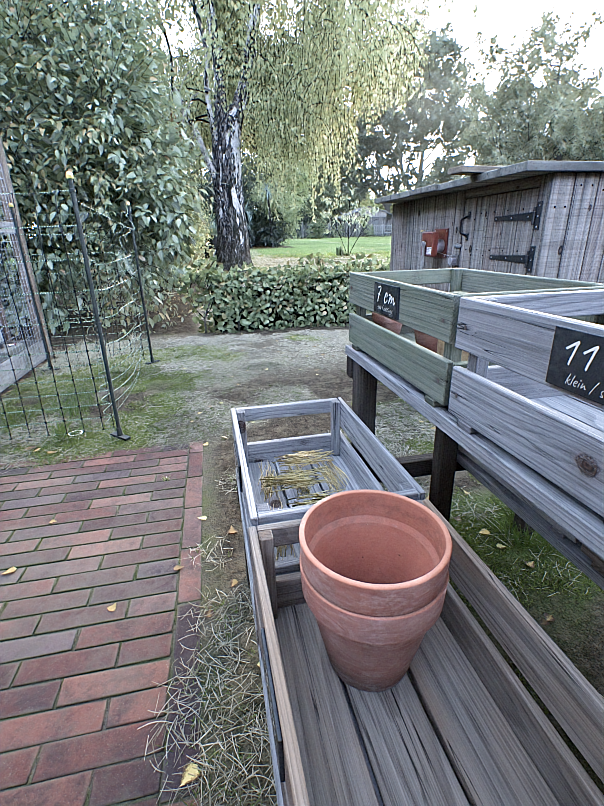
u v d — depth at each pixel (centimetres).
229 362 312.2
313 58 752.6
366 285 86.2
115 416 192.4
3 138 362.6
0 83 333.1
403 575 56.3
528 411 44.0
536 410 42.8
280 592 62.9
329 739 47.1
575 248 164.7
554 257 164.2
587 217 161.2
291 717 35.5
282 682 38.3
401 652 47.1
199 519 137.4
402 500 55.6
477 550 120.8
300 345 354.5
